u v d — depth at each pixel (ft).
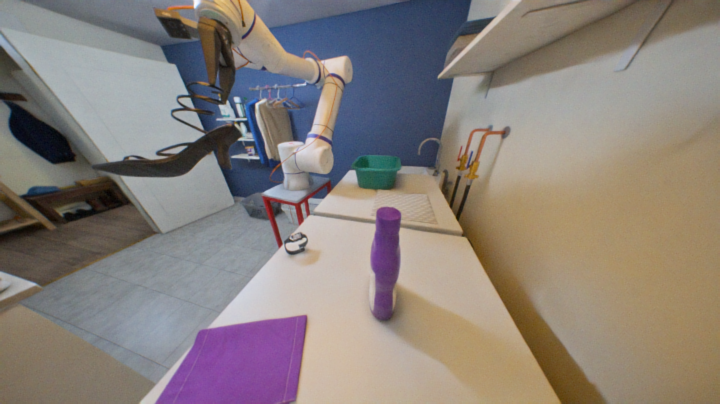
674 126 0.939
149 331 3.875
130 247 6.427
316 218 2.423
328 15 4.841
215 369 0.989
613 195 1.133
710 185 0.830
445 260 1.676
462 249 1.806
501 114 2.385
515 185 1.980
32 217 7.859
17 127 7.568
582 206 1.294
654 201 0.972
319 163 2.782
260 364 0.998
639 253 1.007
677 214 0.901
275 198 3.109
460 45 2.199
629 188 1.067
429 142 5.655
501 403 0.867
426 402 0.867
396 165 3.621
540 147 1.699
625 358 1.039
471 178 2.555
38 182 8.033
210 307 4.287
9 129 7.458
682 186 0.896
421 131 5.572
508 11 1.137
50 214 8.202
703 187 0.845
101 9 4.663
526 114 1.927
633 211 1.042
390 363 0.997
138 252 6.169
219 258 5.770
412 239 1.966
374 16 4.642
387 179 3.129
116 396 2.535
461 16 4.225
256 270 5.268
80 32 5.228
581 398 1.235
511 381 0.933
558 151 1.515
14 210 7.544
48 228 7.605
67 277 5.323
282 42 5.522
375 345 1.073
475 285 1.430
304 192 3.221
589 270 1.221
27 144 7.759
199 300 4.463
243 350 1.060
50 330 2.005
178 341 3.675
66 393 2.161
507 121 2.240
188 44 6.421
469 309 1.259
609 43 1.256
